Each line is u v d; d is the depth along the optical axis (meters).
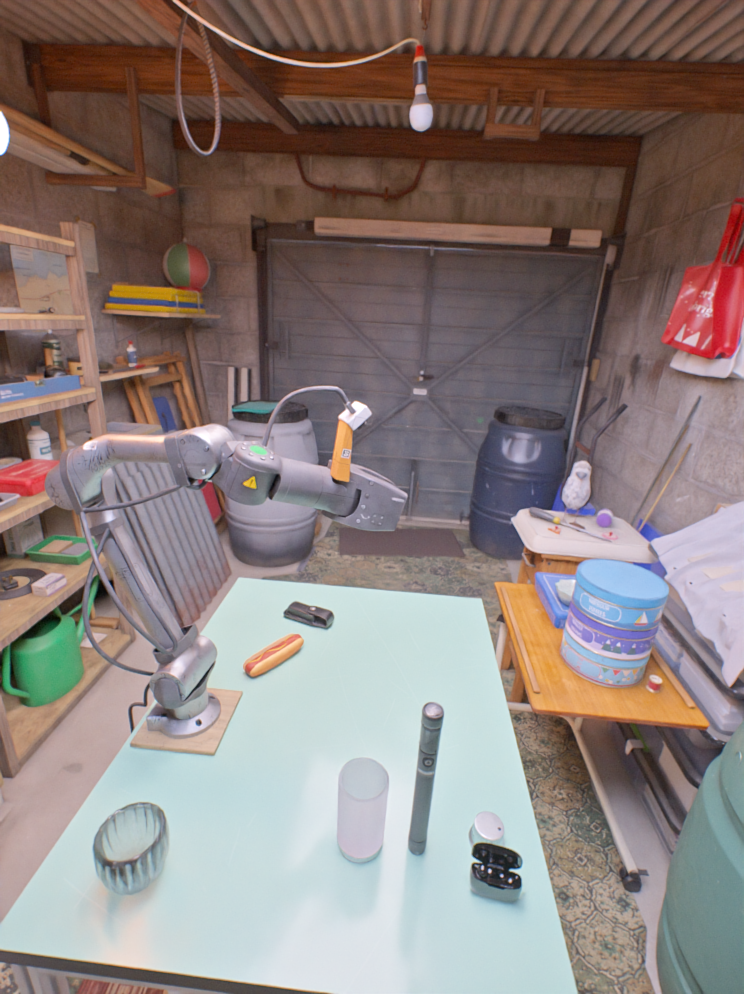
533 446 3.042
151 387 3.088
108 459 0.703
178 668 0.791
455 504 3.898
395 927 0.592
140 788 0.745
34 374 2.057
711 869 0.974
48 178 2.061
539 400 3.570
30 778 1.615
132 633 2.282
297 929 0.585
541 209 3.126
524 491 3.098
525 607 1.580
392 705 0.935
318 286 3.421
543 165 3.045
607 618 1.189
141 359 2.878
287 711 0.906
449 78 1.870
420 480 3.852
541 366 3.488
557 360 3.465
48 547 1.990
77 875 0.627
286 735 0.854
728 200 2.054
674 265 2.444
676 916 1.078
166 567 2.307
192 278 2.939
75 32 1.849
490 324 3.418
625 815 1.606
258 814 0.717
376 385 3.625
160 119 2.953
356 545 3.389
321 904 0.611
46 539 2.041
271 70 1.905
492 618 2.639
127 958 0.550
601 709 1.169
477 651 1.104
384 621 1.195
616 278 3.149
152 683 0.791
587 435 3.434
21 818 1.488
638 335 2.776
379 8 1.562
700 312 2.004
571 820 1.572
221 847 0.670
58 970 0.558
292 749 0.827
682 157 2.451
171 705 0.786
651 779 1.551
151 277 2.989
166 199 3.093
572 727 1.838
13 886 1.315
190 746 0.810
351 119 2.942
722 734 1.291
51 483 0.713
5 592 1.730
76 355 2.377
